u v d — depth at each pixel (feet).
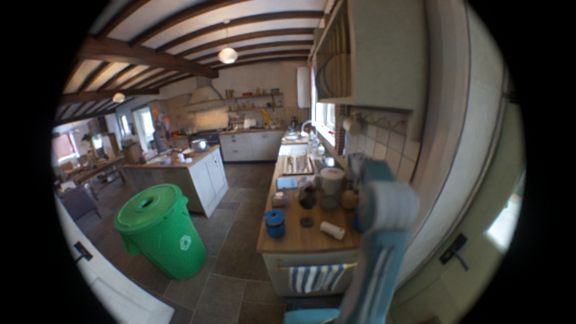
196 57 6.896
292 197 3.010
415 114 1.054
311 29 5.169
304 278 1.857
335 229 1.968
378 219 0.594
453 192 0.881
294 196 3.039
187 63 6.807
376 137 2.060
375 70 0.948
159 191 3.479
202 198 5.787
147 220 2.283
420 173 1.182
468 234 0.850
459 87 0.593
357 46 0.885
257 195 7.924
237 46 6.689
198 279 3.272
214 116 12.478
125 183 8.878
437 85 0.838
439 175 0.886
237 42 6.165
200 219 5.985
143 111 15.126
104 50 1.929
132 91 8.075
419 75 0.907
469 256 0.743
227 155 11.918
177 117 11.527
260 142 11.358
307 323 1.002
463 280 0.690
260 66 10.724
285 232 2.134
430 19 0.635
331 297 2.882
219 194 7.402
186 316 2.078
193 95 10.793
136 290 1.415
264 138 11.191
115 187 8.070
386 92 1.010
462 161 0.753
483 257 0.563
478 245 0.675
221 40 5.410
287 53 8.171
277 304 2.814
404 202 0.573
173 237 2.846
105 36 1.628
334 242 1.872
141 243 2.154
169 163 5.248
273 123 11.501
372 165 0.968
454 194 0.891
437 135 0.890
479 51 0.390
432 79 0.877
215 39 5.307
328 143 5.415
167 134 6.148
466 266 0.672
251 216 6.336
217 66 9.715
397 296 1.771
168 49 4.412
